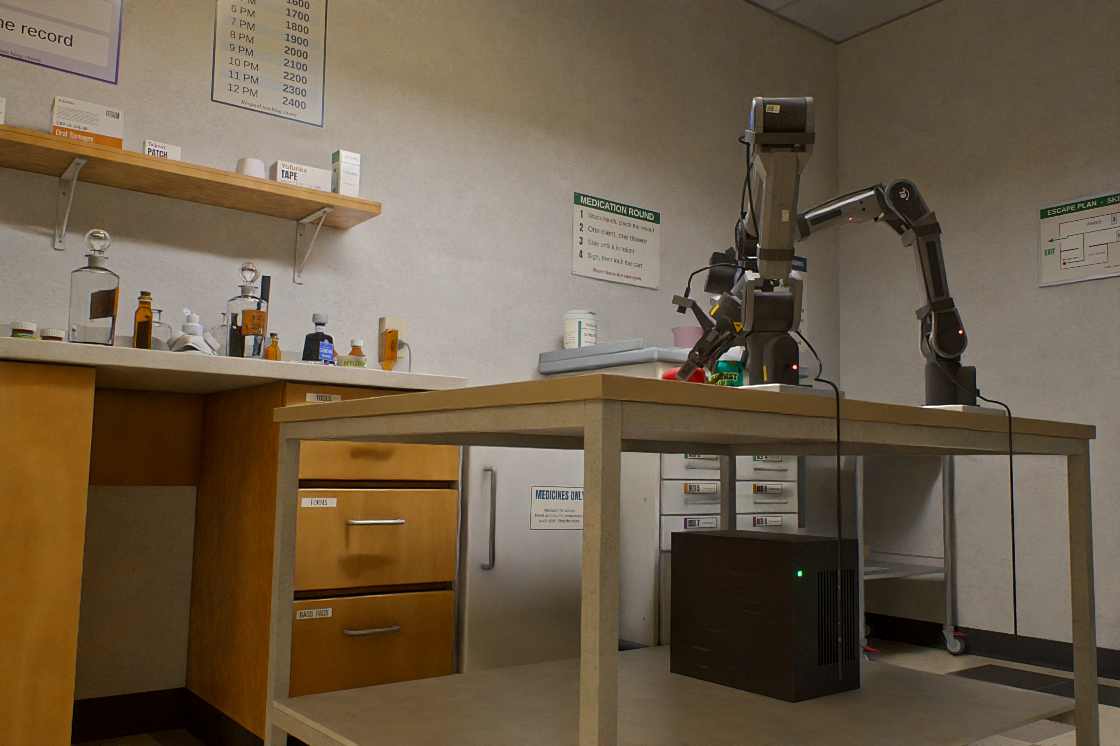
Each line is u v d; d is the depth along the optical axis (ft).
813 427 4.459
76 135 7.235
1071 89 11.444
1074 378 11.166
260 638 6.660
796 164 4.337
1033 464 11.477
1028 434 5.820
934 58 12.967
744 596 6.439
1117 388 10.778
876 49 13.736
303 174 8.321
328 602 6.742
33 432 5.676
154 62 8.157
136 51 8.072
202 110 8.383
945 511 12.034
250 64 8.675
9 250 7.392
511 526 7.741
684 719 5.613
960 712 5.906
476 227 10.086
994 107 12.217
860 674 6.989
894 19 13.476
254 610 6.795
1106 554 10.741
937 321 5.629
